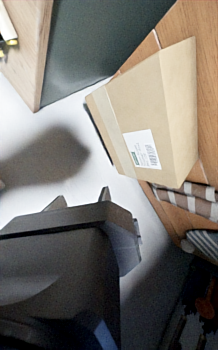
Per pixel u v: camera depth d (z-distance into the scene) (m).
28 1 0.142
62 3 0.157
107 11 0.212
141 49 0.275
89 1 0.177
